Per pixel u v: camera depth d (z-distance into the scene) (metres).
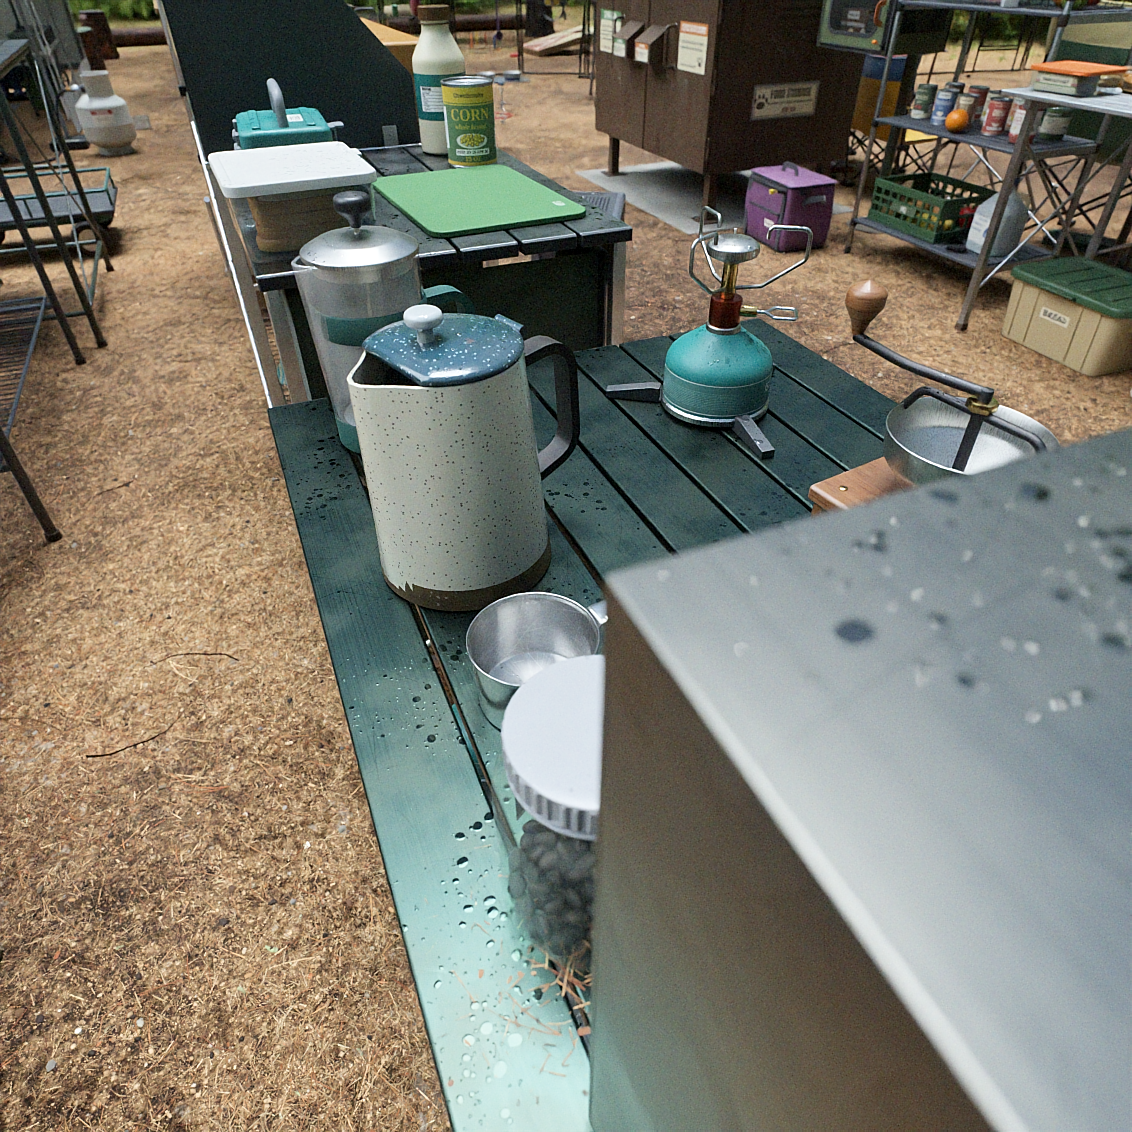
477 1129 0.311
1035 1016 0.076
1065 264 2.620
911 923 0.083
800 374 0.847
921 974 0.079
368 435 0.477
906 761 0.100
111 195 3.540
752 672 0.112
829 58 3.503
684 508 0.649
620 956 0.189
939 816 0.094
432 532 0.512
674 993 0.154
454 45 1.178
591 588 0.570
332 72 1.223
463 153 1.161
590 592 0.567
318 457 0.716
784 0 3.274
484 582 0.539
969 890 0.086
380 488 0.502
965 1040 0.075
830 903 0.087
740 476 0.687
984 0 2.666
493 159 1.184
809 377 0.841
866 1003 0.086
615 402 0.803
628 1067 0.214
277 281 0.816
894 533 0.138
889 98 3.819
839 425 0.758
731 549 0.135
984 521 0.141
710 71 3.336
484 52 9.433
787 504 0.653
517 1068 0.328
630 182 4.412
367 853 1.185
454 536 0.513
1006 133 2.825
